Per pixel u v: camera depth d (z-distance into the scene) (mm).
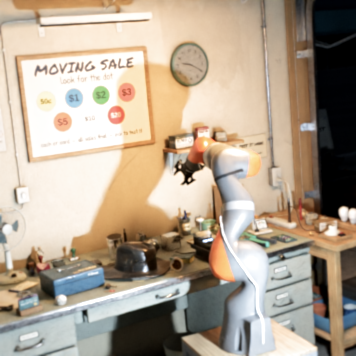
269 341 2661
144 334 3864
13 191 3381
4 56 3278
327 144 9401
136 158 3715
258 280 2655
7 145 3340
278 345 2723
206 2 3836
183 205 3904
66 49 3442
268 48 4094
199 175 3938
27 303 2776
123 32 3593
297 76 4208
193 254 3380
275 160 4215
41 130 3412
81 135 3525
